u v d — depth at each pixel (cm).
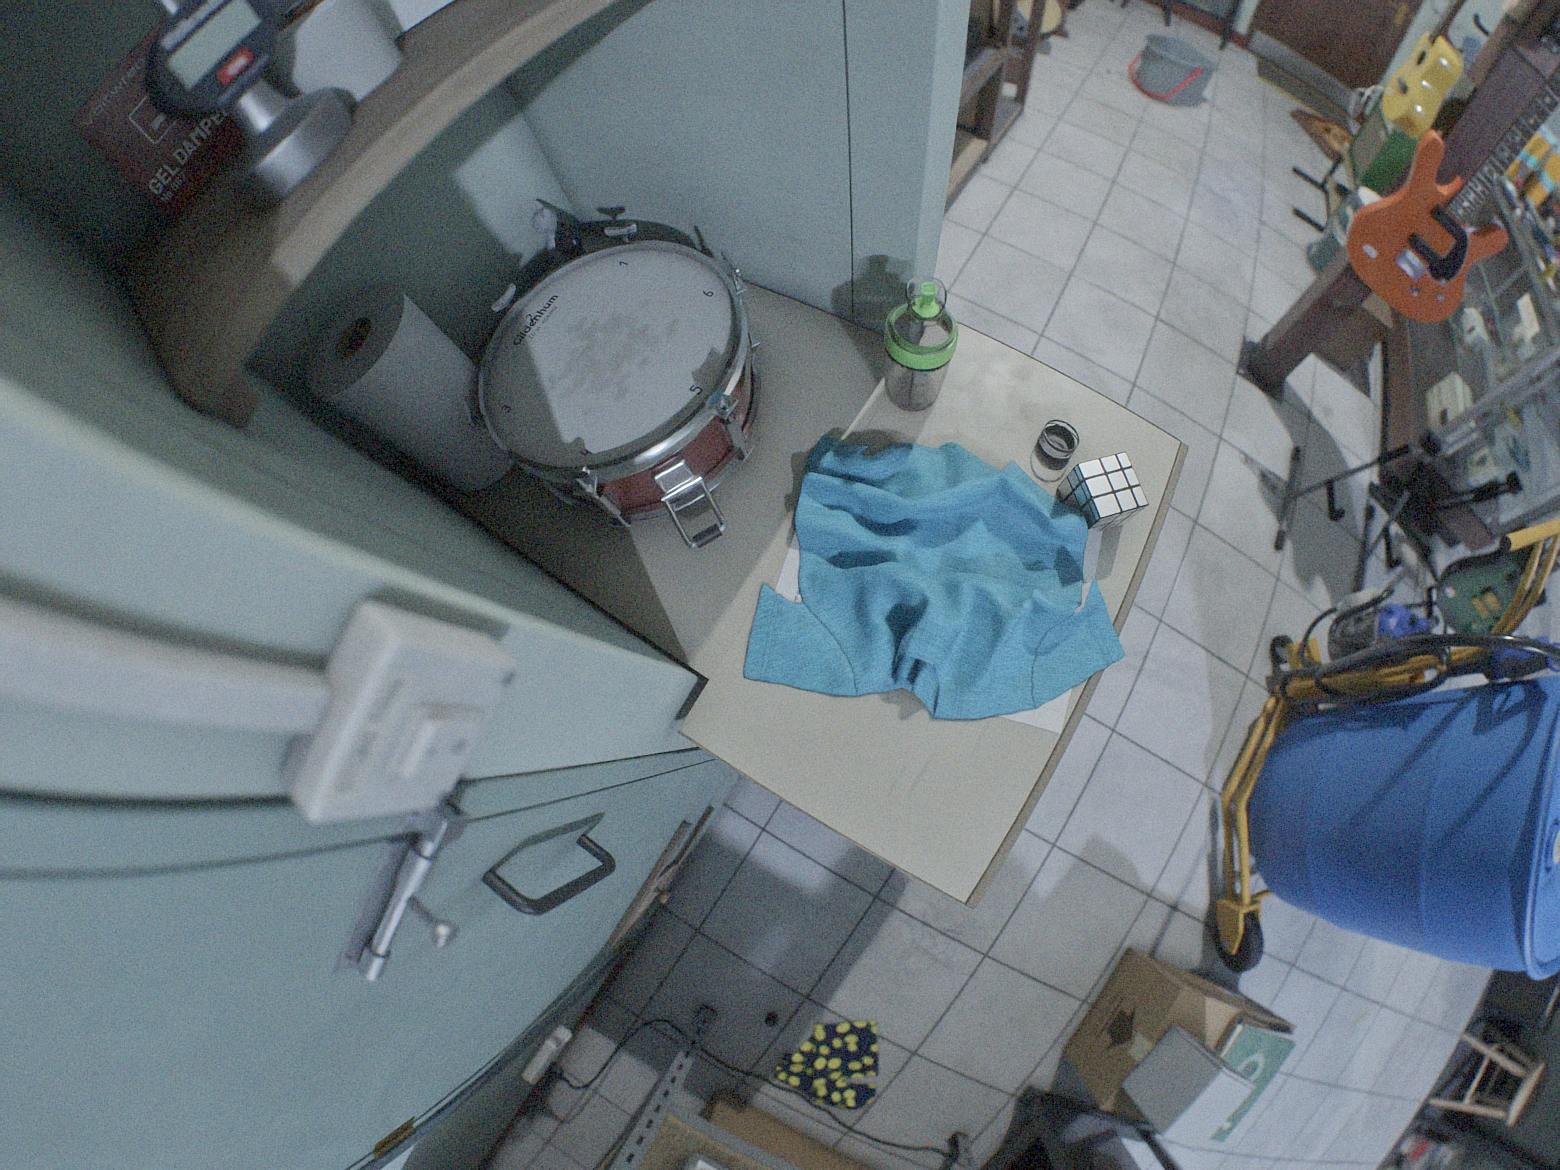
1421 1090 64.1
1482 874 34.3
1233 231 150.2
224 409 15.7
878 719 50.3
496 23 16.0
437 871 25.2
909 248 45.5
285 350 41.9
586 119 47.1
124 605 7.3
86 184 12.9
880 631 50.3
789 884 120.5
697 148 45.6
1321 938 97.2
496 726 25.3
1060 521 48.6
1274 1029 73.1
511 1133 107.6
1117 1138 81.8
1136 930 108.0
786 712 51.3
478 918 32.5
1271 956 99.4
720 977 116.4
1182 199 155.2
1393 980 86.0
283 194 14.4
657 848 79.4
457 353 48.5
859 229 46.5
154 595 8.1
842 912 117.7
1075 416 55.0
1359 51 122.7
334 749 13.4
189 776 10.2
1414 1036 75.3
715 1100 104.4
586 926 63.6
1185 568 126.7
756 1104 107.1
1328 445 128.8
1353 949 93.6
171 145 14.6
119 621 7.2
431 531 30.3
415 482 55.6
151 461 7.7
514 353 50.6
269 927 14.3
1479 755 43.1
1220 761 114.7
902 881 118.0
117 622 7.2
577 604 47.6
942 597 50.6
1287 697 101.0
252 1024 13.6
